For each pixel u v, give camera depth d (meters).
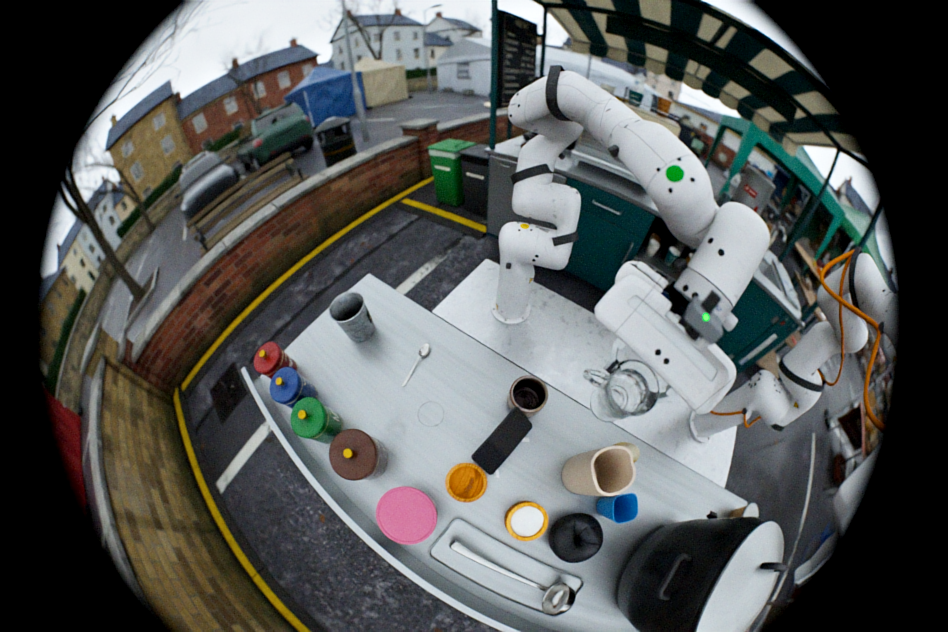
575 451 0.533
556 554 0.361
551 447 0.543
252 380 0.565
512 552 0.404
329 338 0.727
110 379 0.520
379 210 2.643
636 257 1.400
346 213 2.464
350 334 0.675
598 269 1.639
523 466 0.522
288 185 2.551
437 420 0.590
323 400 0.614
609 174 1.318
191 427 1.206
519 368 0.665
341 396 0.622
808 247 2.121
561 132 0.396
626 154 0.212
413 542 0.364
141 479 0.424
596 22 0.838
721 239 0.166
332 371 0.664
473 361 0.680
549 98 0.276
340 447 0.463
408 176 2.880
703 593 0.110
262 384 0.621
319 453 0.531
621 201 1.197
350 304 0.705
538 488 0.490
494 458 0.488
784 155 1.303
